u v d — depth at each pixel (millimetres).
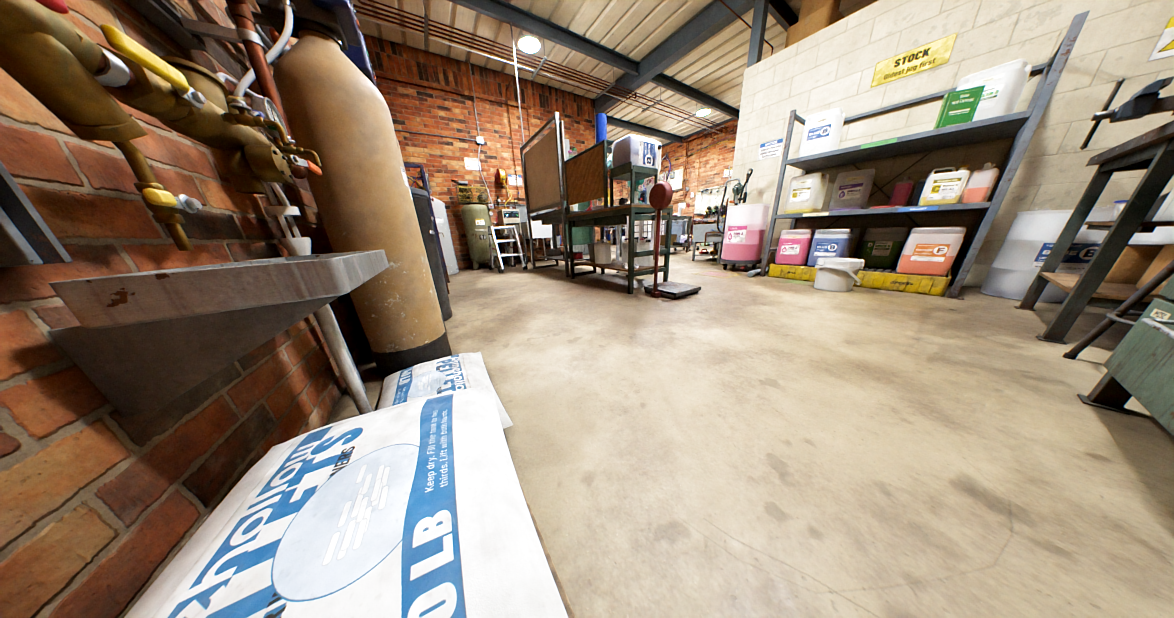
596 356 1155
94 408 294
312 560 202
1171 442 558
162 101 298
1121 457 533
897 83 2069
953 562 390
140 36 462
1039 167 1643
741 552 426
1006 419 662
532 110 4722
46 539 235
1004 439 602
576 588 393
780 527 458
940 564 389
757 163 3108
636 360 1101
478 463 315
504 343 1343
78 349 286
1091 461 530
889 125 2162
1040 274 1365
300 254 751
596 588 392
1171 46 1249
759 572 398
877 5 2051
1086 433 601
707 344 1216
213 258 522
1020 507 456
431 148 4024
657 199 1823
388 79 3518
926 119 1991
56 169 308
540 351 1231
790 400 796
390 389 802
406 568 199
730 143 6707
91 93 224
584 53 3681
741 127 3160
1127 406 675
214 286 303
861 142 2330
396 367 1007
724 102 5663
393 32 3278
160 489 337
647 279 2886
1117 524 417
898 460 570
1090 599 336
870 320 1403
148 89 279
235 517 241
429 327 1059
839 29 2267
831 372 932
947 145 1864
